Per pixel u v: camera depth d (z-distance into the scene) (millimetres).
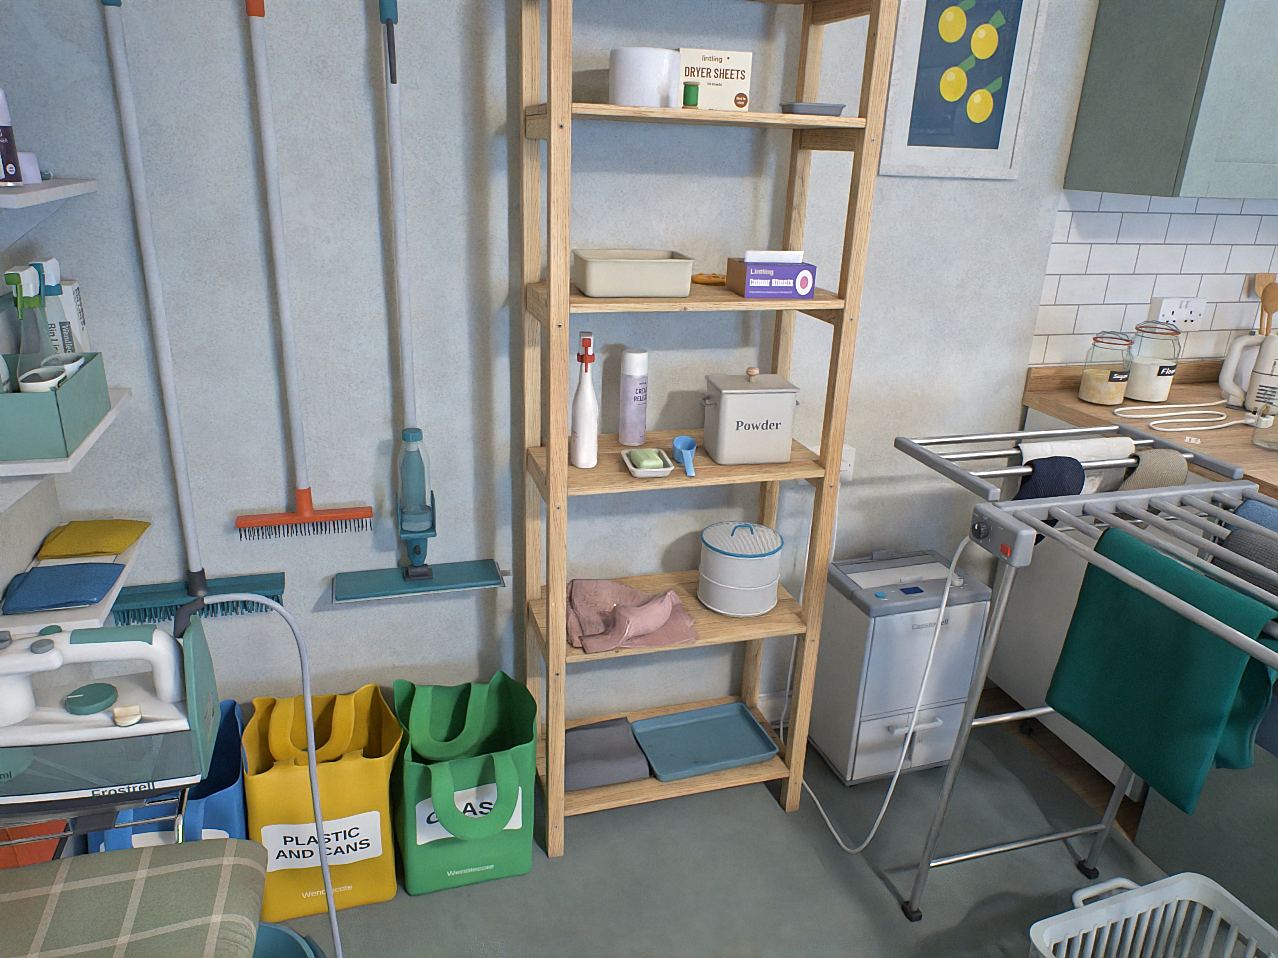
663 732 2159
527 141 1659
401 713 1973
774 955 1718
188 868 725
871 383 2139
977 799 2158
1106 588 1296
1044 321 2223
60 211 1545
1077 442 1678
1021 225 2109
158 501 1758
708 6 1738
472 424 1889
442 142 1683
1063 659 1377
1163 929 1585
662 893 1851
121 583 1510
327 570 1907
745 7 1758
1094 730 1331
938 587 2069
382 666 2022
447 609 2020
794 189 1842
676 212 1859
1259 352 2112
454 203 1727
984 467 2327
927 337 2140
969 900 1863
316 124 1613
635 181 1813
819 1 1705
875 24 1520
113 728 785
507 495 1967
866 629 1995
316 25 1560
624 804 1941
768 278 1652
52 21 1452
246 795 1641
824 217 1958
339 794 1683
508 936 1737
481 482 1939
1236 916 1509
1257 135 1824
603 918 1785
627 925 1771
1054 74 2000
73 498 1711
